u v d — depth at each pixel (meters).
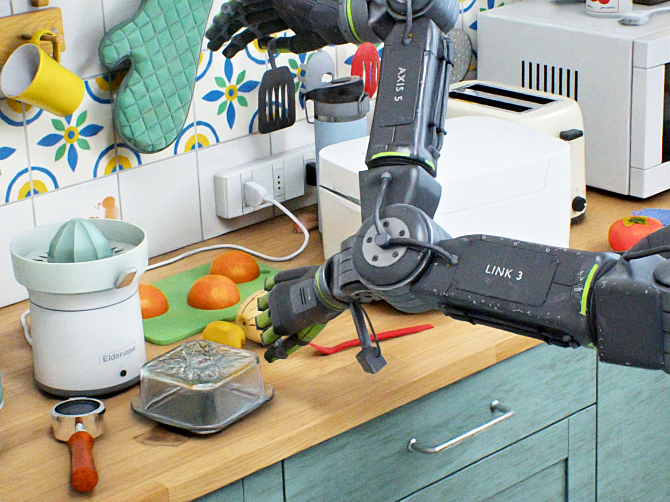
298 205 2.847
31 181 2.473
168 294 2.492
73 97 2.374
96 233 2.168
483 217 2.363
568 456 2.504
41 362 2.182
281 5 1.896
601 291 1.542
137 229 2.217
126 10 2.520
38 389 2.220
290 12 1.910
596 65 2.781
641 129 2.748
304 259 2.628
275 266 2.604
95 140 2.533
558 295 1.593
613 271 1.562
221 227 2.742
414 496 2.286
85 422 2.057
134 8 2.529
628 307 1.532
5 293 2.488
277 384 2.202
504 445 2.394
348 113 2.593
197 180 2.685
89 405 2.108
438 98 1.787
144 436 2.078
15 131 2.435
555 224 2.440
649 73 2.715
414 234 1.685
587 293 1.566
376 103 1.794
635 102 2.743
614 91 2.768
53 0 2.432
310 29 1.915
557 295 1.594
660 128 2.768
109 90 2.530
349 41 1.876
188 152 2.658
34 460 2.032
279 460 2.066
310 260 2.622
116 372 2.174
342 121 2.595
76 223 2.158
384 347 2.299
